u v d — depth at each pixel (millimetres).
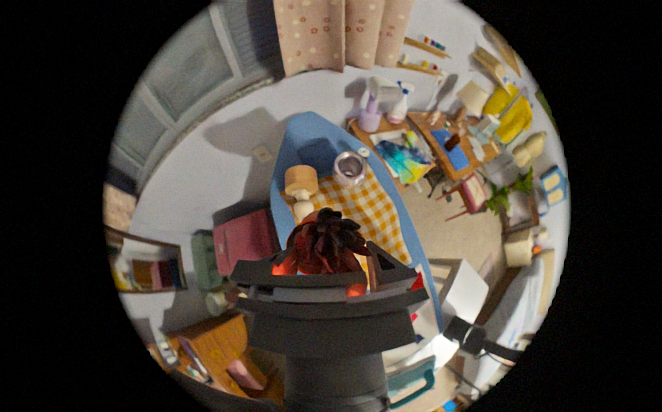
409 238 326
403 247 318
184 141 292
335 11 95
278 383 530
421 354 255
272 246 701
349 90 479
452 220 1214
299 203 283
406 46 272
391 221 337
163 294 315
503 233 1083
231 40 129
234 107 337
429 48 254
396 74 425
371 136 588
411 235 328
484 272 1004
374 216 341
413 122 600
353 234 95
